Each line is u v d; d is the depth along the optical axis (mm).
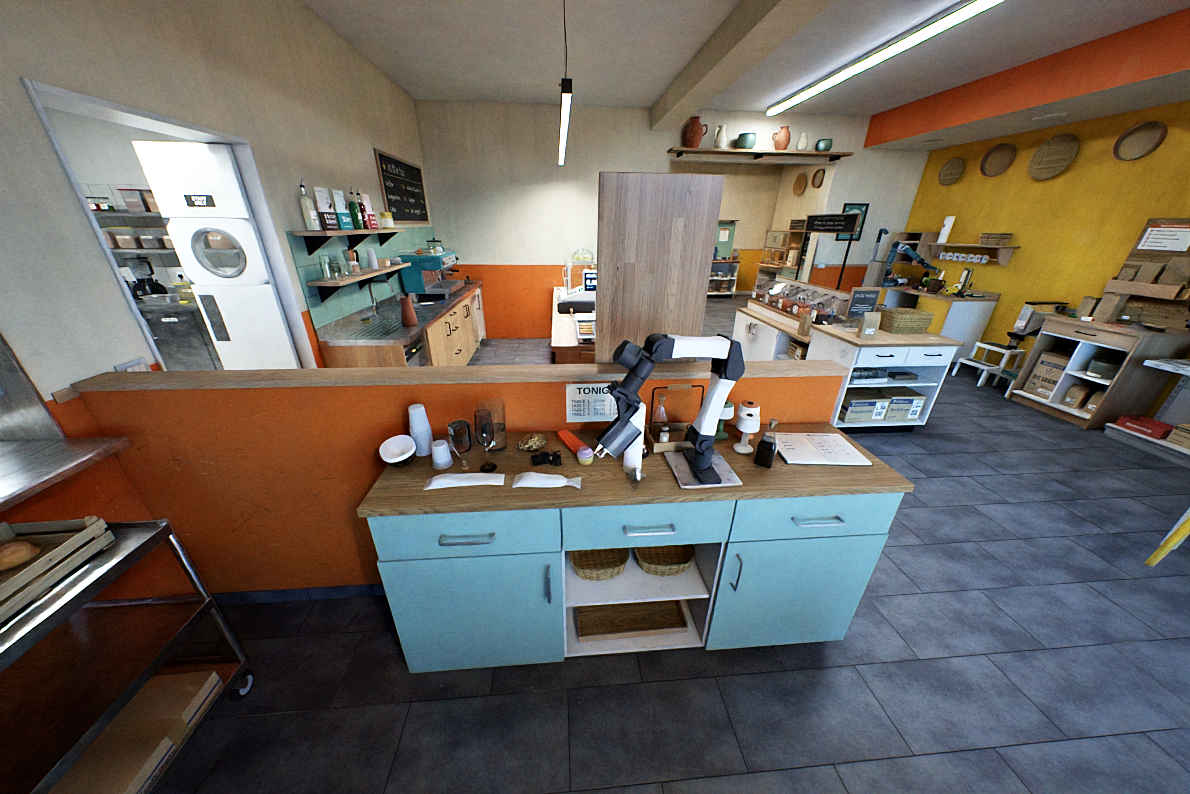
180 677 1316
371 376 1437
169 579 1669
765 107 4907
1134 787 1262
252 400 1431
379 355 2807
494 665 1491
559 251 5606
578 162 5164
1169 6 2590
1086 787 1261
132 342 1546
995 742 1369
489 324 5961
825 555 1385
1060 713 1453
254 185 2224
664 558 1617
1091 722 1427
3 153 1196
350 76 3263
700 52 3301
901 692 1513
